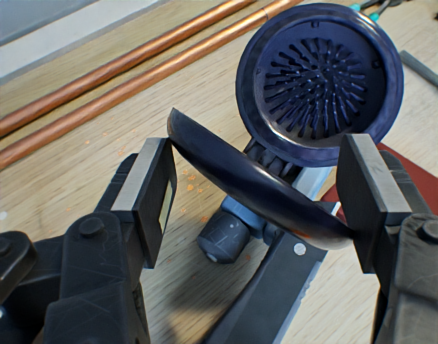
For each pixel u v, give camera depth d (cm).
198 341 20.3
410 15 33.6
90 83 31.3
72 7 49.3
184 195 25.5
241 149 27.1
